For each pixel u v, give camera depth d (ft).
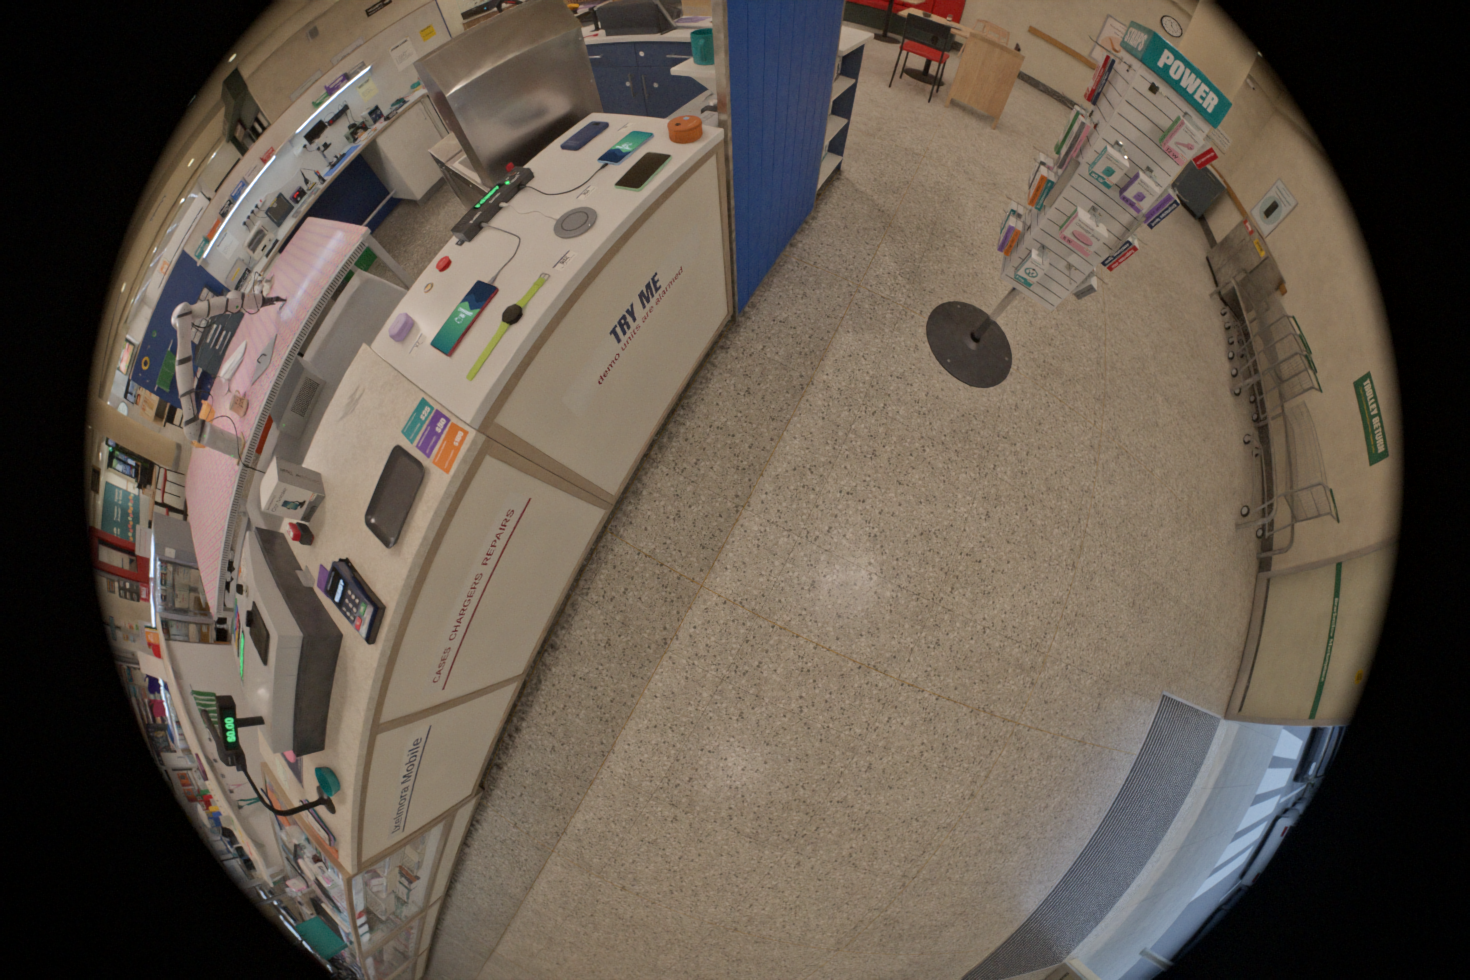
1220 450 5.056
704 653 4.487
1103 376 5.445
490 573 2.756
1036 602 4.524
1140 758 3.526
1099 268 6.197
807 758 4.110
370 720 1.587
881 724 4.202
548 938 2.904
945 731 4.126
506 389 2.123
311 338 5.547
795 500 4.953
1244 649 3.679
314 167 3.885
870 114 7.375
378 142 4.480
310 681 1.337
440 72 1.491
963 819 3.697
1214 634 3.983
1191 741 3.338
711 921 3.288
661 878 3.551
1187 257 6.876
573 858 3.587
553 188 2.427
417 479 1.935
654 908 3.351
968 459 5.065
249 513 4.100
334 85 2.603
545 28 1.756
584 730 4.196
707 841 3.767
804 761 4.100
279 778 1.117
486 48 1.592
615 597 4.659
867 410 5.250
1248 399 5.471
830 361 5.440
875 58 8.765
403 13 5.391
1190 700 3.675
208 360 2.804
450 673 2.563
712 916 3.324
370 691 1.589
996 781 3.837
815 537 4.834
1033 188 2.708
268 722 0.916
